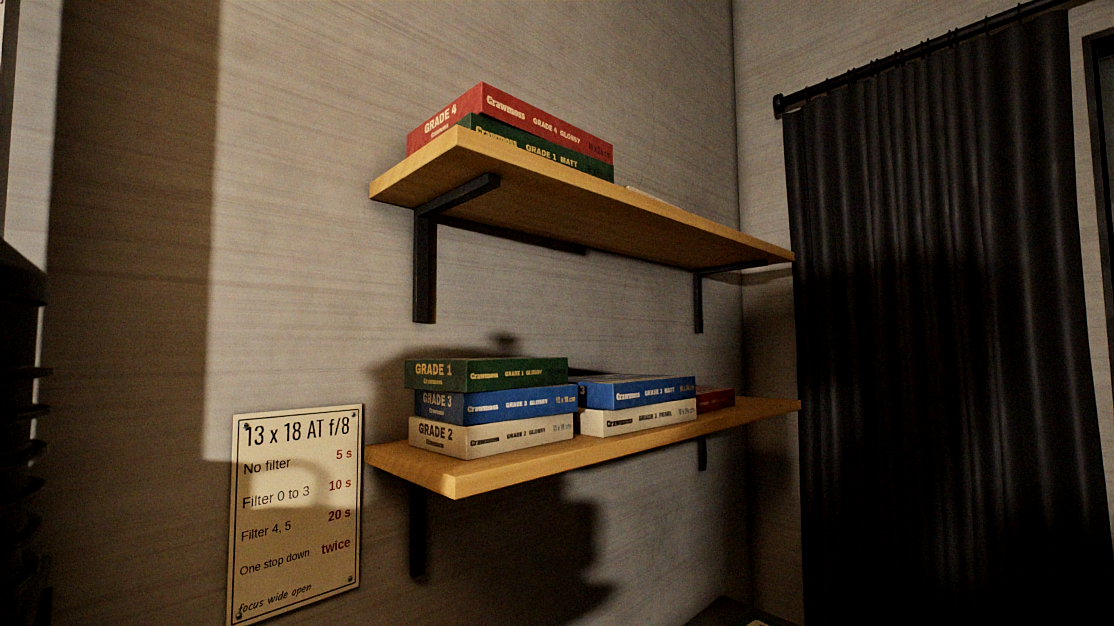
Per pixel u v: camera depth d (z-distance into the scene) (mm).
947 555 1056
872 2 1275
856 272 1220
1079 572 916
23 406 214
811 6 1389
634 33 1166
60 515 449
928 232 1107
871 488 1174
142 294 499
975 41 1062
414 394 708
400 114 716
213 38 555
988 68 1043
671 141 1260
